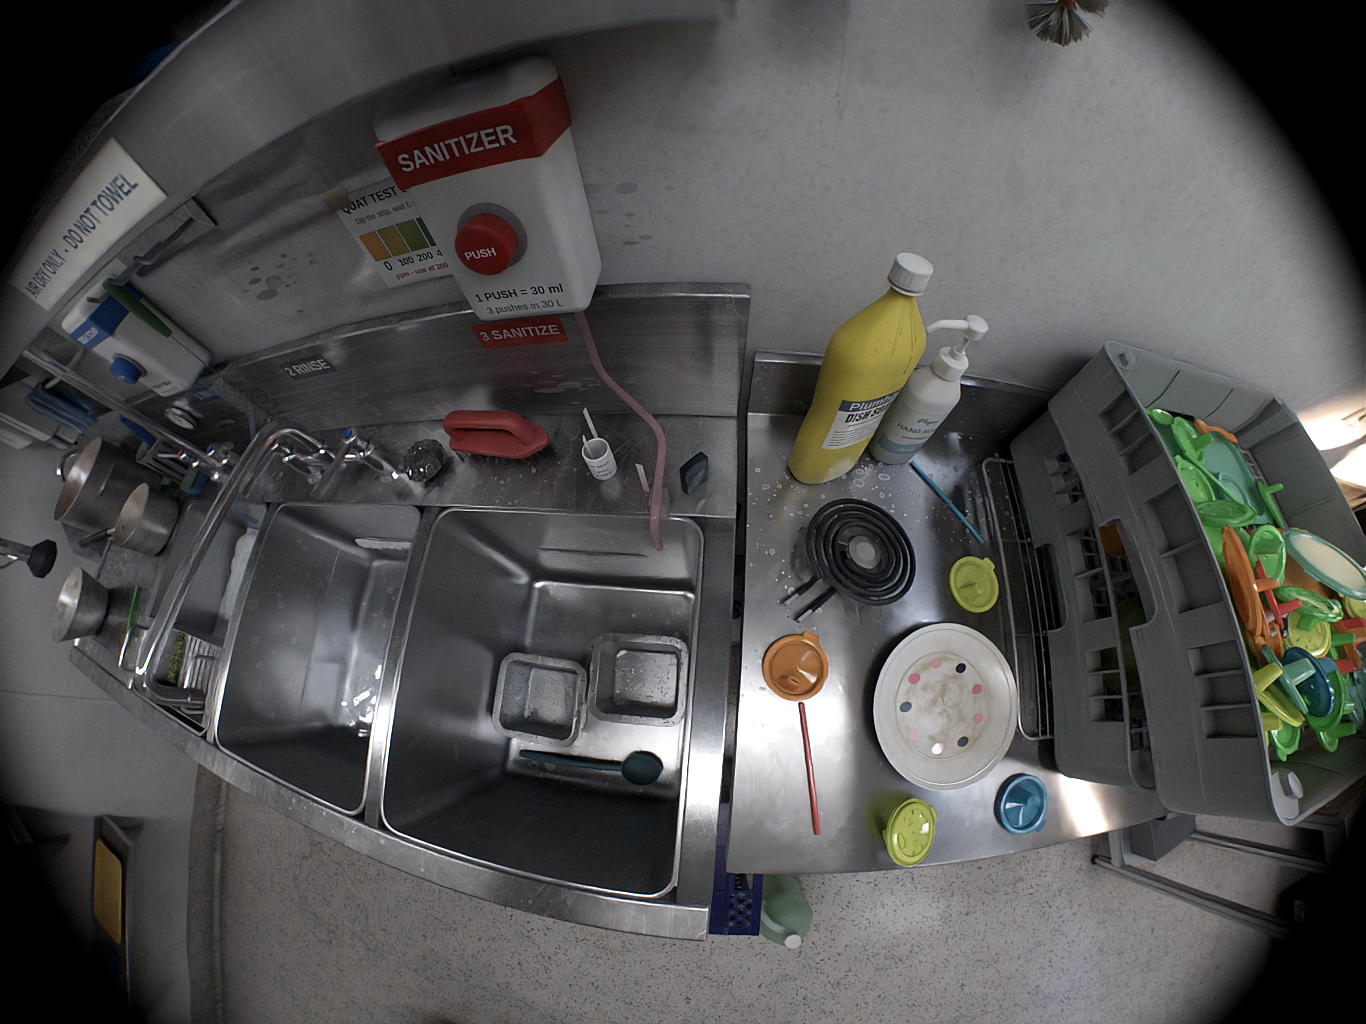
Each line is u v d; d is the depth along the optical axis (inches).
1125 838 31.21
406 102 5.85
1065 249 9.64
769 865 13.62
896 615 17.03
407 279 13.90
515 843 16.45
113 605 20.46
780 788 14.79
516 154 7.39
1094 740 11.46
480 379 19.23
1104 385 11.47
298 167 8.32
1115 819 12.08
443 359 17.67
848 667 16.40
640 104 8.18
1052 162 7.19
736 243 12.68
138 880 25.43
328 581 26.85
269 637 21.16
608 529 21.49
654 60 6.97
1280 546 7.49
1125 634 12.45
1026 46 4.69
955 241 10.85
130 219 2.03
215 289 12.22
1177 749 7.76
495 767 26.21
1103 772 10.66
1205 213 6.09
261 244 10.77
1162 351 11.77
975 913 35.33
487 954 37.24
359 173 9.16
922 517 18.65
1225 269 7.23
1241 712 6.01
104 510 19.22
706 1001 34.36
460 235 8.76
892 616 17.03
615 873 15.04
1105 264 9.49
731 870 13.65
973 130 7.24
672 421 21.51
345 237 11.49
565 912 13.17
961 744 14.55
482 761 24.57
